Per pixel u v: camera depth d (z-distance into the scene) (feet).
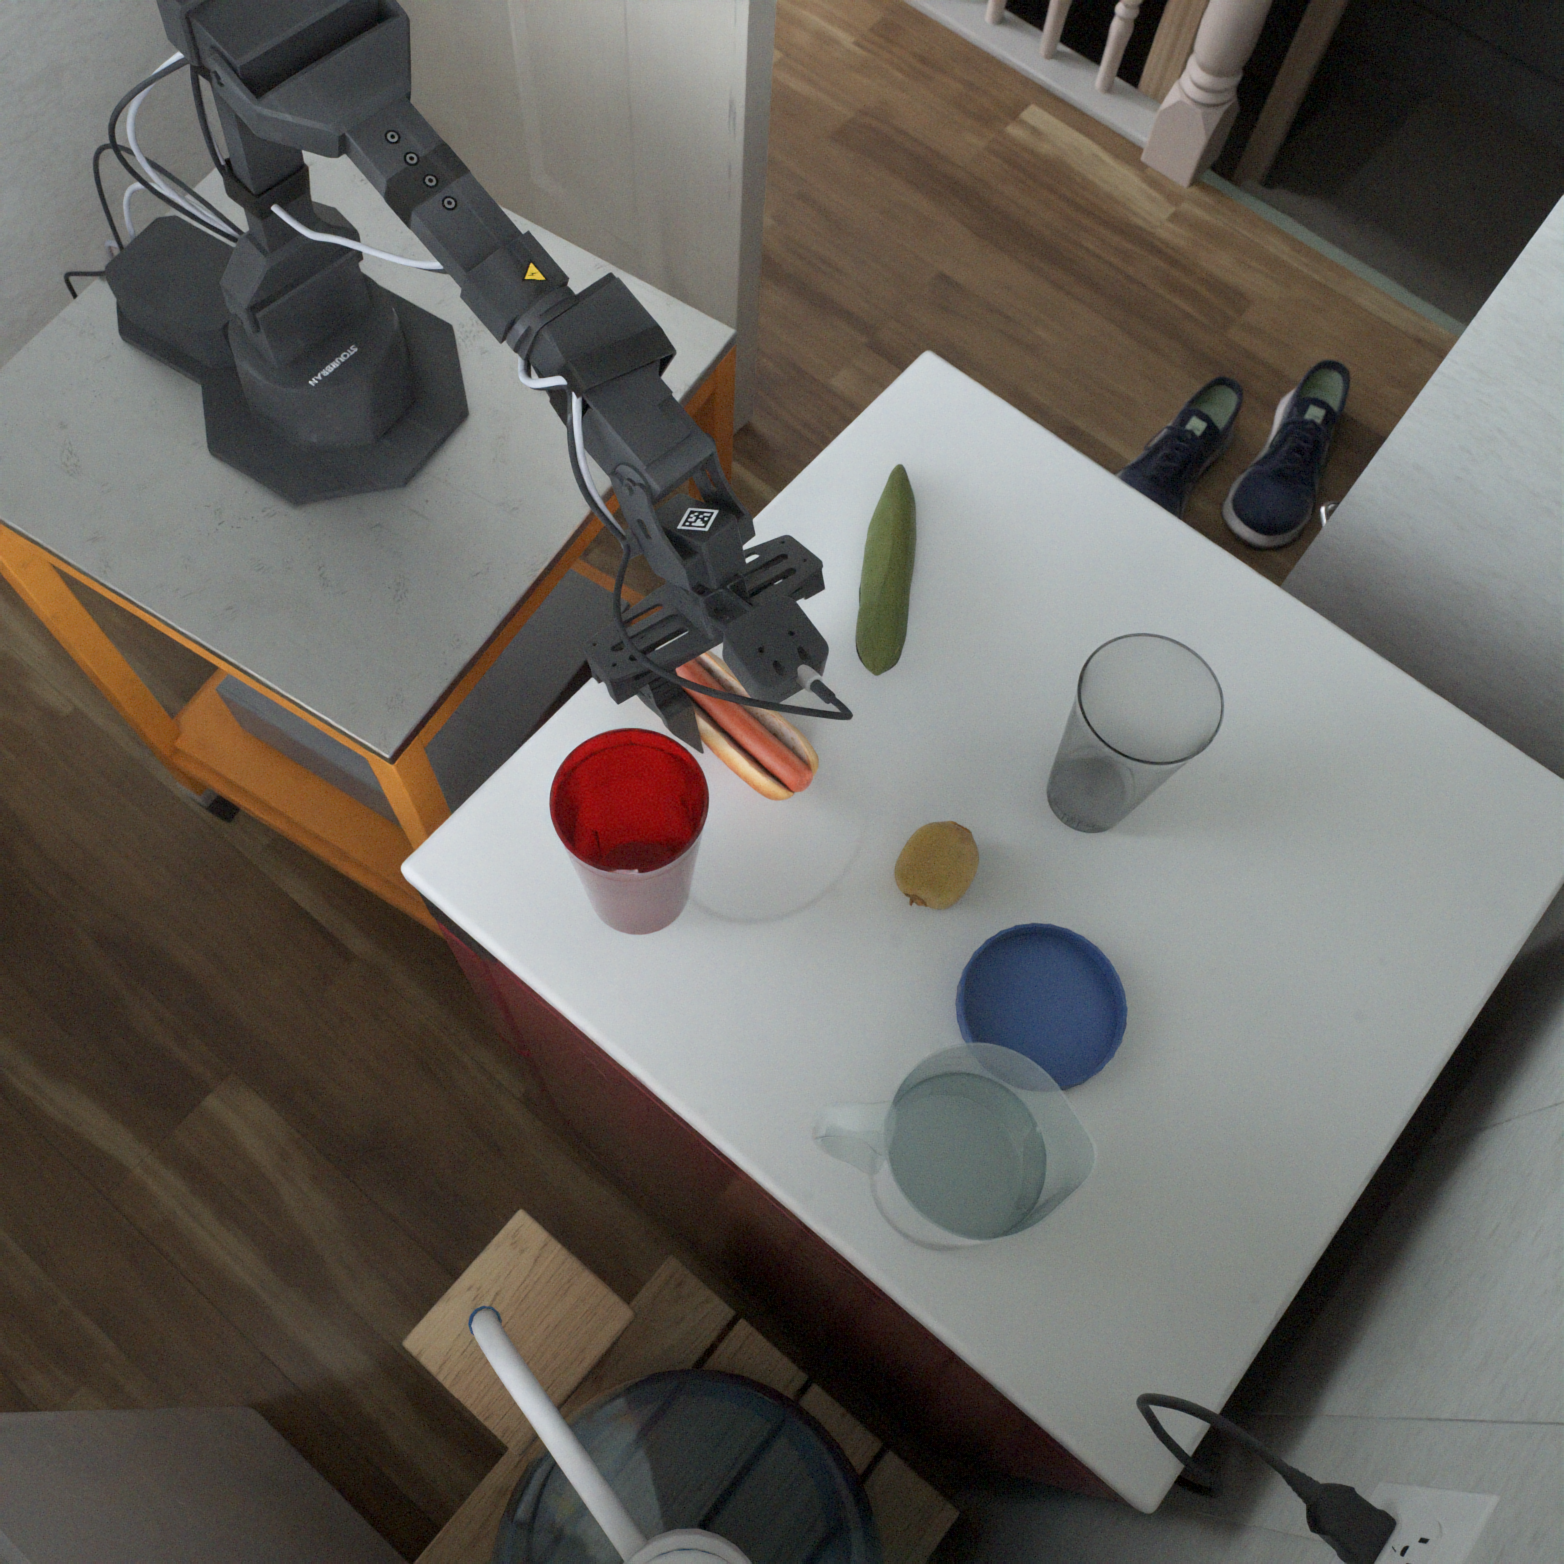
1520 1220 2.555
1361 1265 3.115
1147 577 3.393
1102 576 3.388
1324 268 7.470
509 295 2.563
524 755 3.144
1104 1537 3.359
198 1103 5.577
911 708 3.232
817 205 7.476
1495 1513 1.961
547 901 3.018
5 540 4.080
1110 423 7.026
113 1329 5.253
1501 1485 1.998
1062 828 3.136
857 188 7.534
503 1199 5.491
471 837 3.065
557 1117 5.333
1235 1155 2.880
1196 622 3.352
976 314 7.248
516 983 3.168
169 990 5.741
